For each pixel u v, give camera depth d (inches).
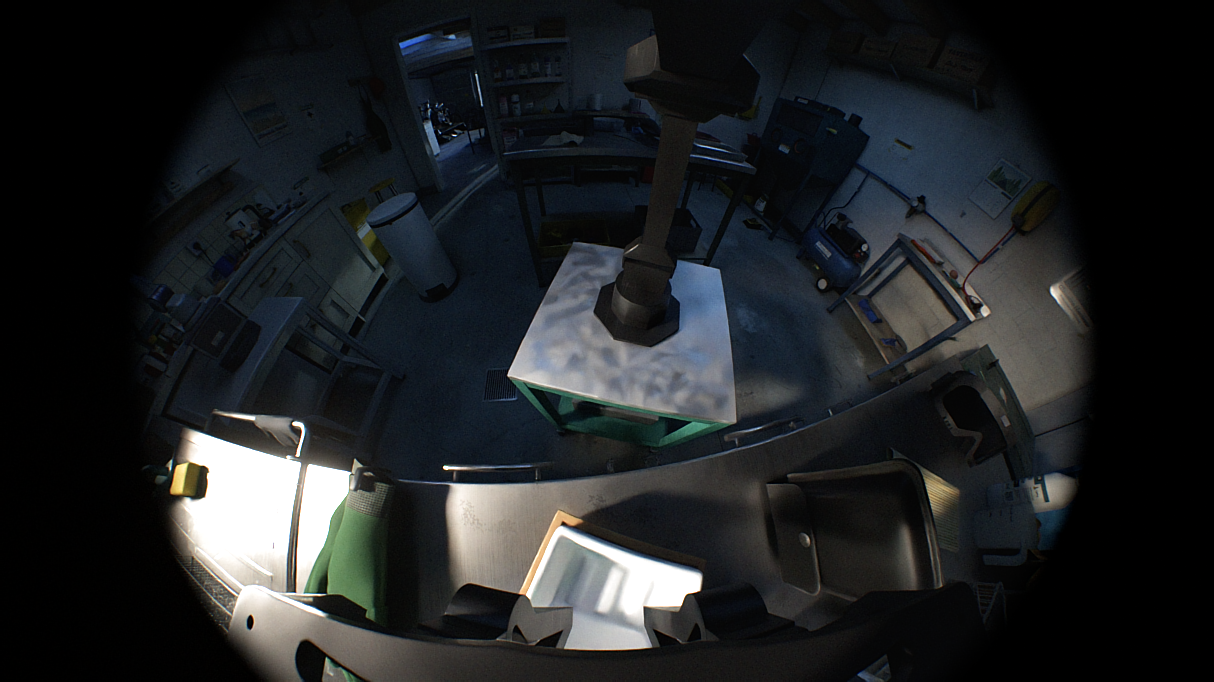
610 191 98.11
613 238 60.50
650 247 14.26
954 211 25.41
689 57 2.72
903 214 41.46
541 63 60.68
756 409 45.08
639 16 47.28
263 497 4.04
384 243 39.04
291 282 26.40
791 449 8.09
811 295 68.60
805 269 77.59
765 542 6.15
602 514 6.77
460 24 60.49
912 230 39.96
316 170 35.52
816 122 59.39
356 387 40.36
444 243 71.42
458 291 58.45
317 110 27.00
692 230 53.35
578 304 20.80
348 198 51.82
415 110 63.03
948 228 28.57
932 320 38.37
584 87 72.39
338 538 3.86
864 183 51.71
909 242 33.60
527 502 6.78
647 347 18.73
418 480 6.62
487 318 53.85
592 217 66.56
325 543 3.98
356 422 36.10
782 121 65.61
